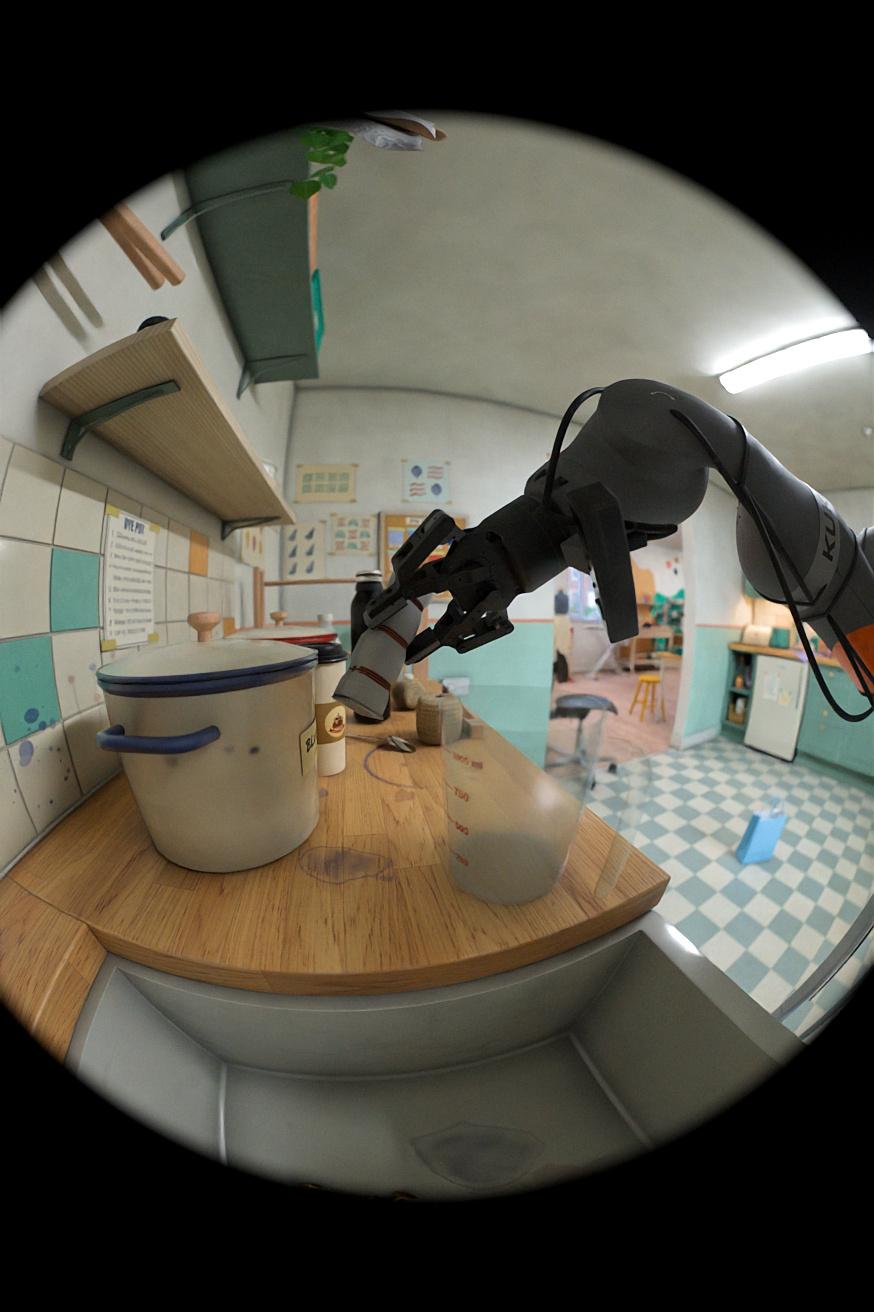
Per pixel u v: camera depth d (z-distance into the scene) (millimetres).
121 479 330
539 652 1874
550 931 170
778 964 293
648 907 191
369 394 1499
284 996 136
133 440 291
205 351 443
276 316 516
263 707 228
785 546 160
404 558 247
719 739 2347
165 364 180
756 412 920
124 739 144
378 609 269
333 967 145
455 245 523
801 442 883
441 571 274
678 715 2334
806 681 1459
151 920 138
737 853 970
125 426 251
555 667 2180
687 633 2236
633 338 840
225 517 752
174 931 138
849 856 435
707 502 2067
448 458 1635
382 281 712
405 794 377
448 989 156
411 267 642
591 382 1278
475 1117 94
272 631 529
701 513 2058
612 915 180
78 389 138
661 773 1973
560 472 228
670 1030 91
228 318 468
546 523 237
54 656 228
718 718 2379
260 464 509
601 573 195
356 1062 148
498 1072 159
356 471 1555
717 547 2138
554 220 326
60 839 168
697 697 2253
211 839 206
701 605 2144
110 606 343
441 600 1706
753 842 881
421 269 654
